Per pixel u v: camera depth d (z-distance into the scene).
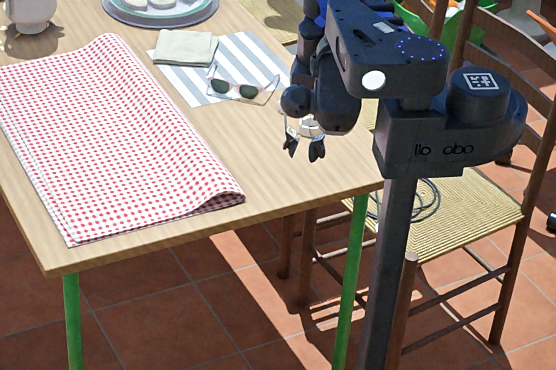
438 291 3.224
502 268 2.885
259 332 3.043
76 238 2.130
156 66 2.671
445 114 1.470
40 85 2.556
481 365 2.993
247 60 2.718
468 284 2.827
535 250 3.403
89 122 2.446
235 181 2.283
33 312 3.042
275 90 2.618
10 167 2.312
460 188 2.864
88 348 2.948
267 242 3.351
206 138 2.442
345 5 1.526
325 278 3.238
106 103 2.509
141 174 2.307
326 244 3.362
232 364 2.940
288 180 2.339
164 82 2.615
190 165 2.299
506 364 3.002
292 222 3.108
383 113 1.491
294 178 2.346
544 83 4.213
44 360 2.901
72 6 2.888
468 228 2.731
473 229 2.732
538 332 3.110
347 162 2.405
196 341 2.999
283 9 3.574
